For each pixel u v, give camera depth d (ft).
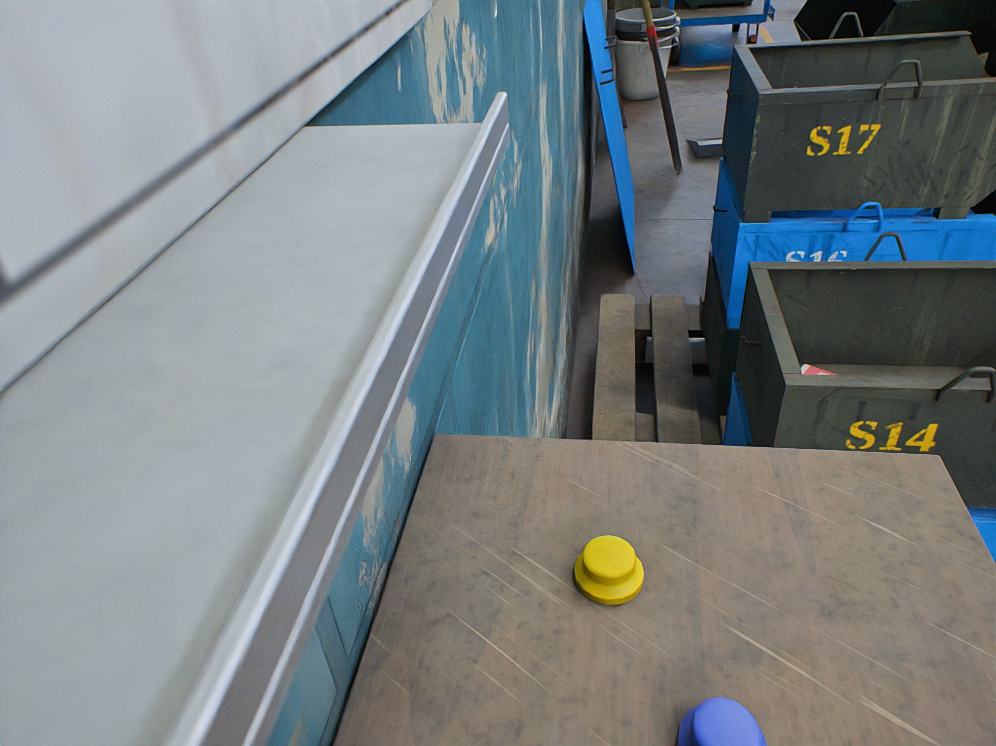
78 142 0.400
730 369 4.401
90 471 0.307
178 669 0.229
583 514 1.144
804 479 1.174
